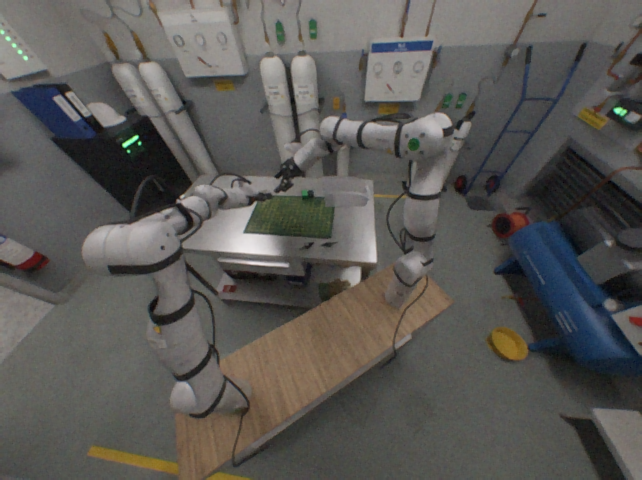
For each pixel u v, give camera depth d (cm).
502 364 137.4
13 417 133.1
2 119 144.8
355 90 197.3
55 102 142.9
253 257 97.6
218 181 132.6
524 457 110.7
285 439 120.0
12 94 148.3
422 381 133.8
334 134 63.7
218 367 52.9
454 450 113.7
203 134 251.5
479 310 160.1
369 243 94.8
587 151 149.9
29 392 141.3
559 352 135.7
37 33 158.0
